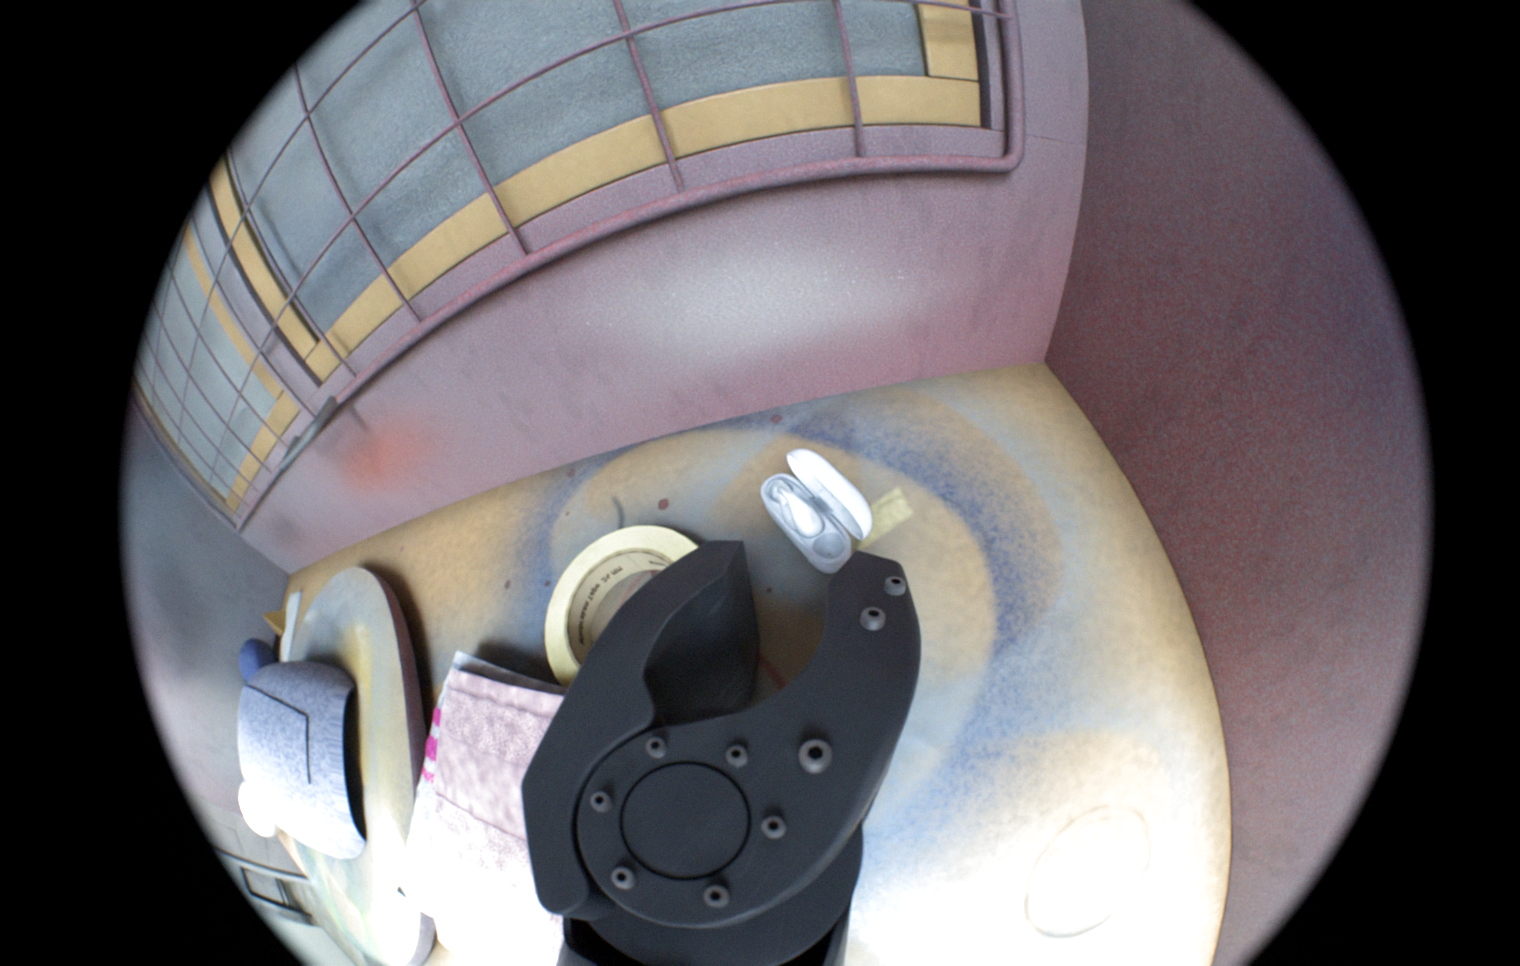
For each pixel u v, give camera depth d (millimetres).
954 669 181
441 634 247
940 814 144
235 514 220
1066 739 146
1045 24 60
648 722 75
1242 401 99
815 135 142
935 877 126
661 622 101
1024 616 186
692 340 241
